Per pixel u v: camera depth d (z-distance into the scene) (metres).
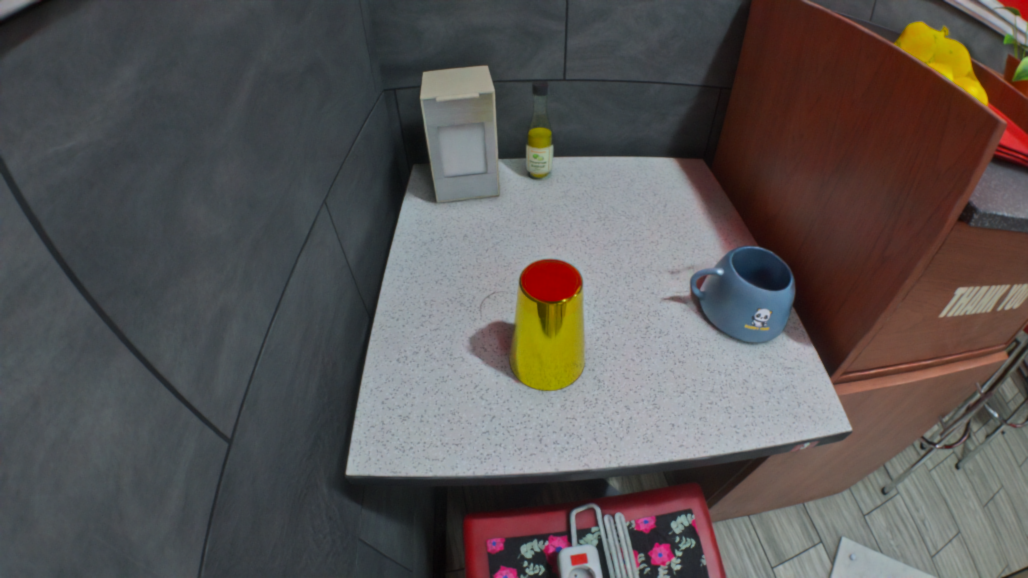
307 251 0.436
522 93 0.741
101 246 0.167
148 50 0.181
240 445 0.290
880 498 1.024
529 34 0.660
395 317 0.551
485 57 0.686
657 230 0.666
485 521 0.631
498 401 0.471
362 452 0.428
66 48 0.118
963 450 1.078
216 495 0.251
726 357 0.505
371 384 0.484
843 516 1.007
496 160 0.670
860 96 0.408
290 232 0.397
